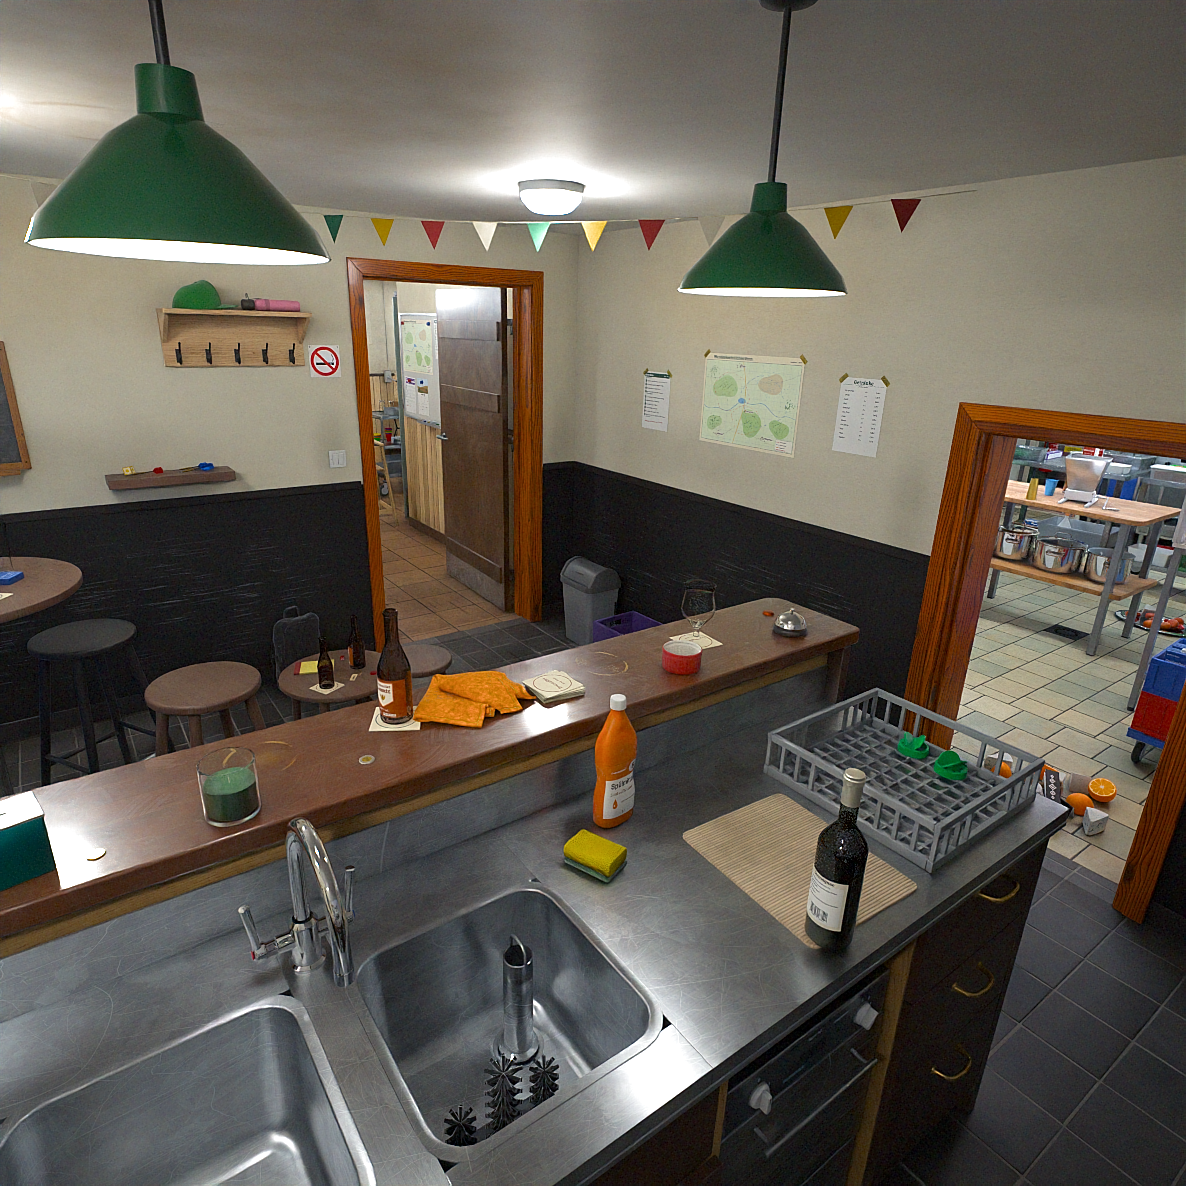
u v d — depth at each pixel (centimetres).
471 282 404.1
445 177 267.7
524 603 490.3
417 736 137.6
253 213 70.2
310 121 196.7
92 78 165.6
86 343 311.4
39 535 321.0
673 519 405.1
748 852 139.4
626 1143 91.6
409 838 133.6
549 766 148.5
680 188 276.3
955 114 174.8
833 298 302.9
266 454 364.7
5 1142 88.0
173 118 71.0
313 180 280.5
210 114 192.6
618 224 377.8
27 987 103.1
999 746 160.8
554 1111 92.9
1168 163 210.0
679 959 115.8
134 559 344.7
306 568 392.3
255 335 345.4
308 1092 105.2
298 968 111.5
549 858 137.0
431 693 150.6
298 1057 106.8
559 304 433.6
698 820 148.8
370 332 1027.6
